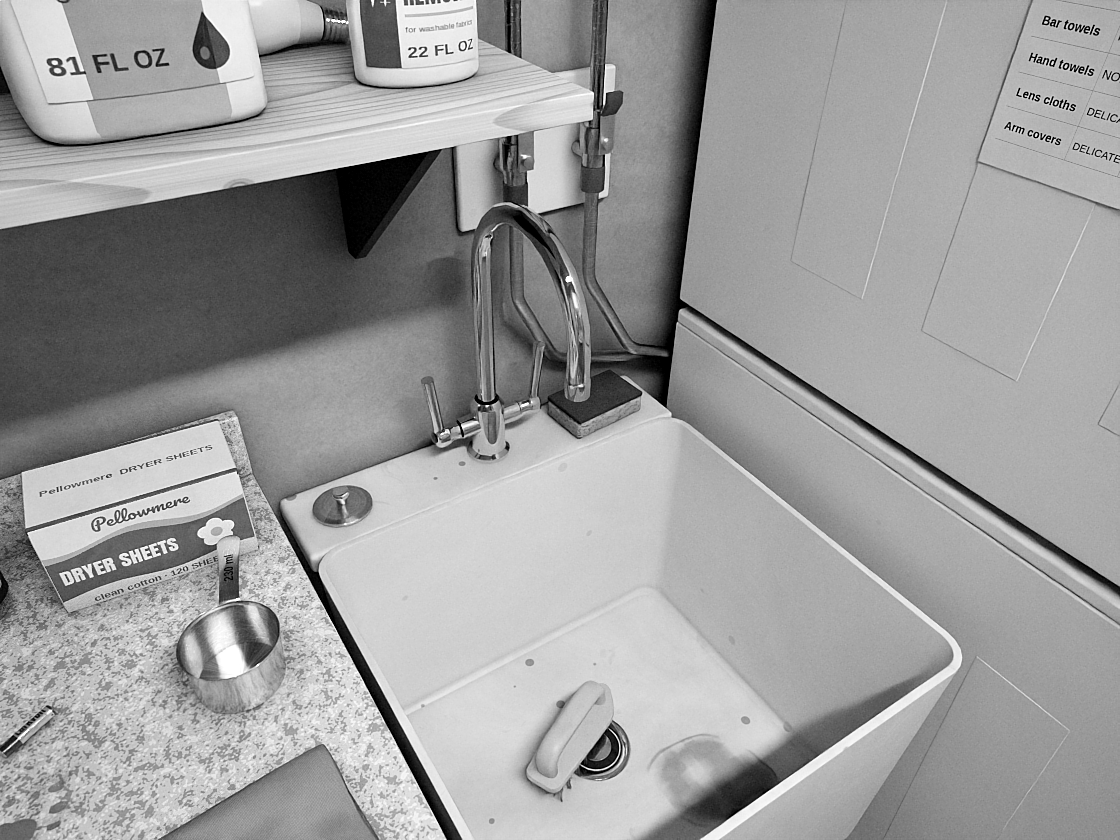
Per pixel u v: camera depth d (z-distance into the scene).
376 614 0.997
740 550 1.081
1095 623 0.744
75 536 0.730
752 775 1.050
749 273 0.969
